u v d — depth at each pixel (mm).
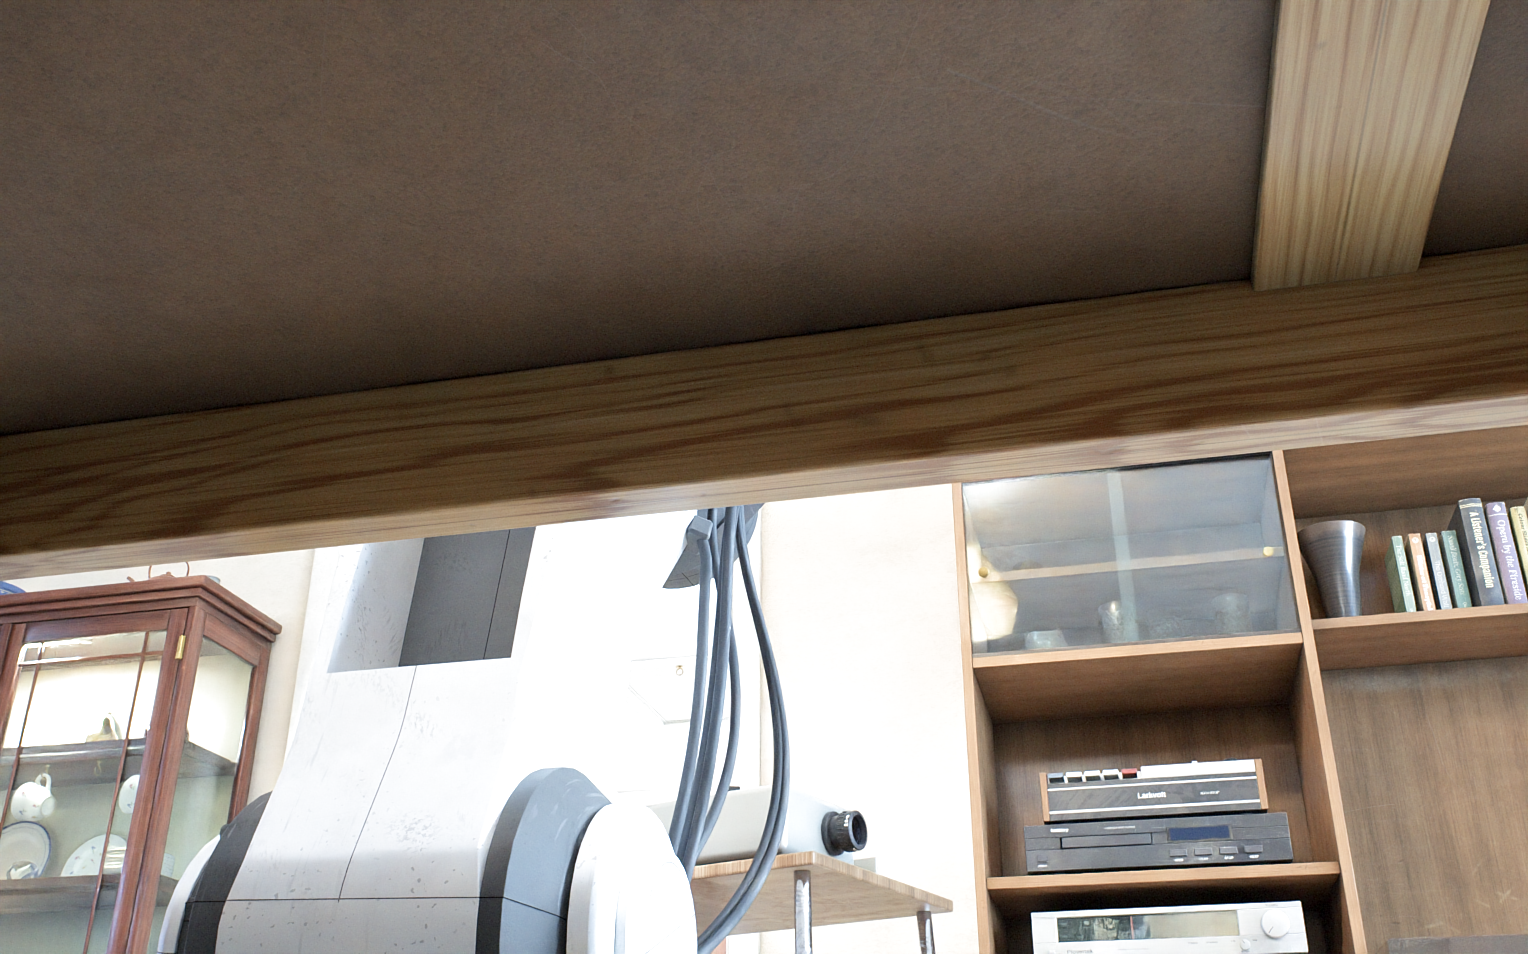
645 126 329
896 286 386
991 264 377
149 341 411
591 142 334
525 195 351
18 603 3235
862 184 348
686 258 375
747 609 3177
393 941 529
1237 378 371
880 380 394
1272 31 303
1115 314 386
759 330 406
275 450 432
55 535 437
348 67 312
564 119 327
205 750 3153
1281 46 299
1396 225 353
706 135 332
